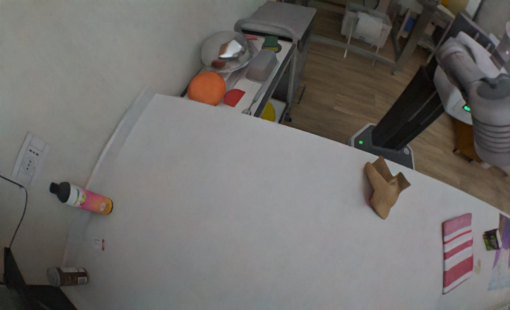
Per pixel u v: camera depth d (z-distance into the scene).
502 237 0.267
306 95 1.667
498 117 0.092
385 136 1.011
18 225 0.194
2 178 0.164
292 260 0.389
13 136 0.189
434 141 1.401
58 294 0.272
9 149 0.182
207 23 0.752
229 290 0.369
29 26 0.133
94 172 0.453
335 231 0.406
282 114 1.297
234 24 0.976
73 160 0.387
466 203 0.373
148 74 0.574
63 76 0.286
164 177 0.487
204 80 0.689
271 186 0.460
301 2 2.040
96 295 0.350
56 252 0.331
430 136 1.425
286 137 0.508
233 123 0.535
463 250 0.309
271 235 0.415
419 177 0.432
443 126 1.457
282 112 1.306
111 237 0.425
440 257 0.330
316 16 2.262
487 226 0.316
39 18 0.147
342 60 1.845
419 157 1.356
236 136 0.519
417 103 0.693
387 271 0.349
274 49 0.832
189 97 0.718
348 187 0.444
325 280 0.363
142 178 0.490
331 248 0.391
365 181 0.445
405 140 0.986
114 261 0.398
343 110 1.584
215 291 0.369
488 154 0.125
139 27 0.445
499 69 0.211
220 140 0.517
